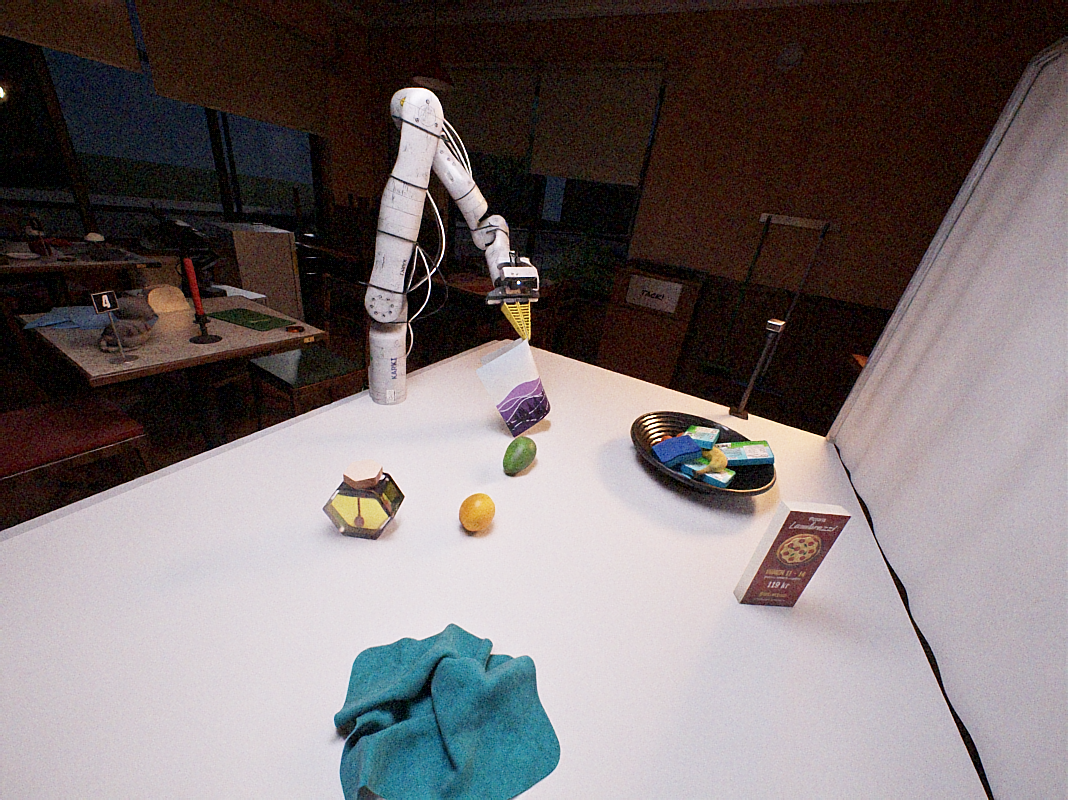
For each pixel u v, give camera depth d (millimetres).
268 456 807
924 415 855
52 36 2323
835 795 436
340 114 3953
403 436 942
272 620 517
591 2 2926
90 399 1410
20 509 1474
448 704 430
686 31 2760
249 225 3244
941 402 812
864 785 448
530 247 4027
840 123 2538
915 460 826
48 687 421
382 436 930
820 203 2711
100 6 2439
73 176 2682
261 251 3078
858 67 2422
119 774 371
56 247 2173
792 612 648
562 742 443
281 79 3391
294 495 721
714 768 442
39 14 2262
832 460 1152
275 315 1699
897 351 1066
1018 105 880
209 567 570
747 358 3239
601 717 471
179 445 1923
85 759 376
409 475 817
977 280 818
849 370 2933
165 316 1509
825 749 475
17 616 478
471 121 3688
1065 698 424
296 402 1760
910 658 603
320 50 3588
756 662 561
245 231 2943
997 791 454
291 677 462
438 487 797
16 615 478
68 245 2249
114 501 651
